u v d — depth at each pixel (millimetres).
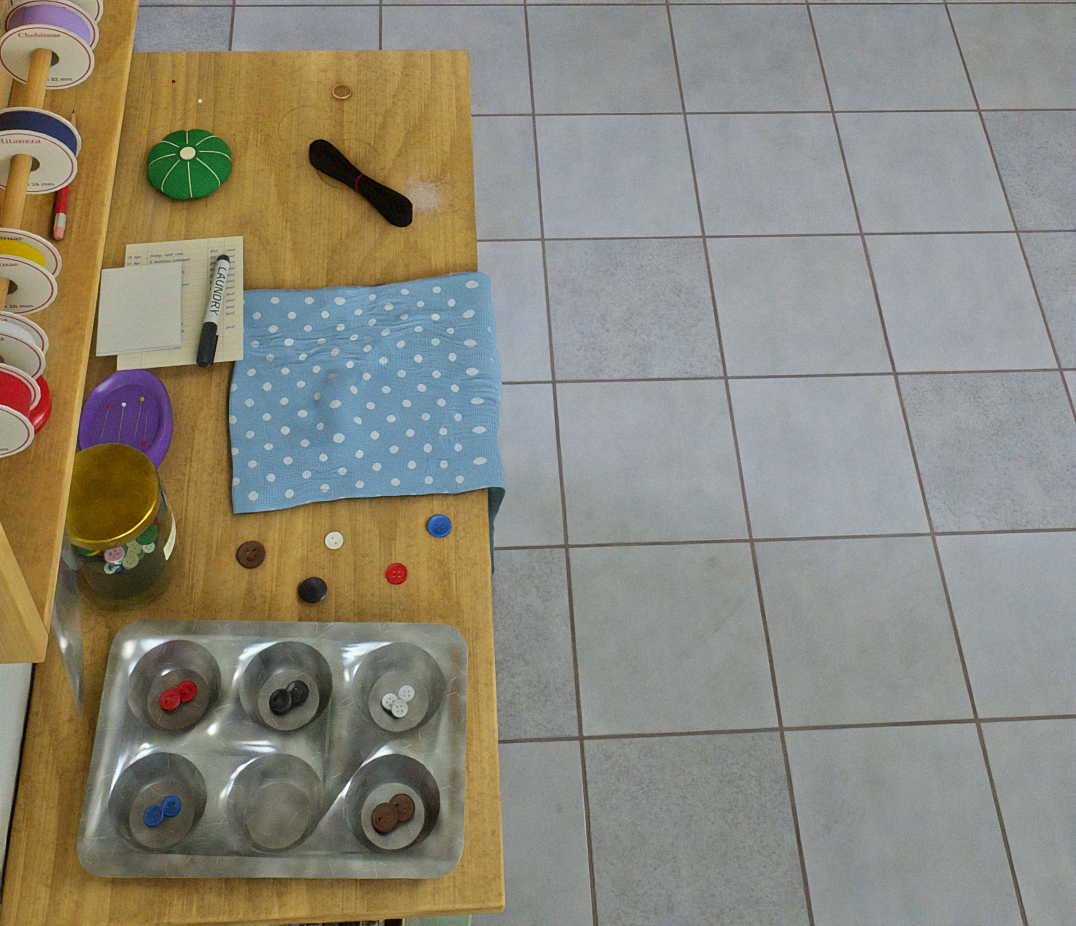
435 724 1174
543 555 2146
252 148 1552
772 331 2402
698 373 2346
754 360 2367
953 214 2569
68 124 988
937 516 2219
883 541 2189
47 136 968
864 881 1901
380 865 1109
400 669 1226
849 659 2078
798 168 2613
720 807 1946
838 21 2839
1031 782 1989
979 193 2601
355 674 1196
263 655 1206
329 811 1130
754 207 2554
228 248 1469
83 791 1156
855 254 2506
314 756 1154
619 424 2283
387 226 1501
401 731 1196
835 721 2024
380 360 1399
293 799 1160
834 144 2651
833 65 2768
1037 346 2413
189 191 1488
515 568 2131
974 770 1994
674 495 2215
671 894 1879
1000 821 1957
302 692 1206
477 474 1326
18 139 968
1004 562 2180
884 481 2249
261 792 1162
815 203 2567
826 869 1907
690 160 2611
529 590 2112
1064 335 2429
